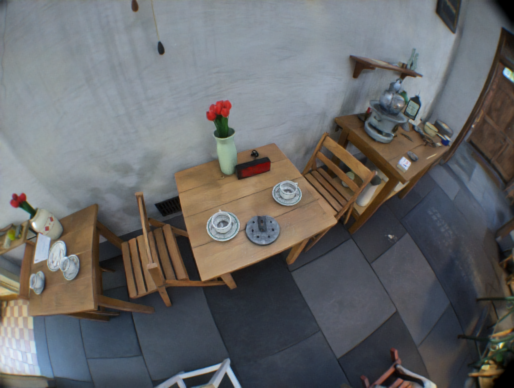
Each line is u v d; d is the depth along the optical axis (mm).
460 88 1206
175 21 462
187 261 1401
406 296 1049
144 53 509
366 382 609
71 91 455
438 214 1496
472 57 749
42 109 416
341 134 1235
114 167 814
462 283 924
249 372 860
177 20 462
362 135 1020
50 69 337
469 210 1449
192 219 806
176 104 735
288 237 738
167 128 804
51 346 687
